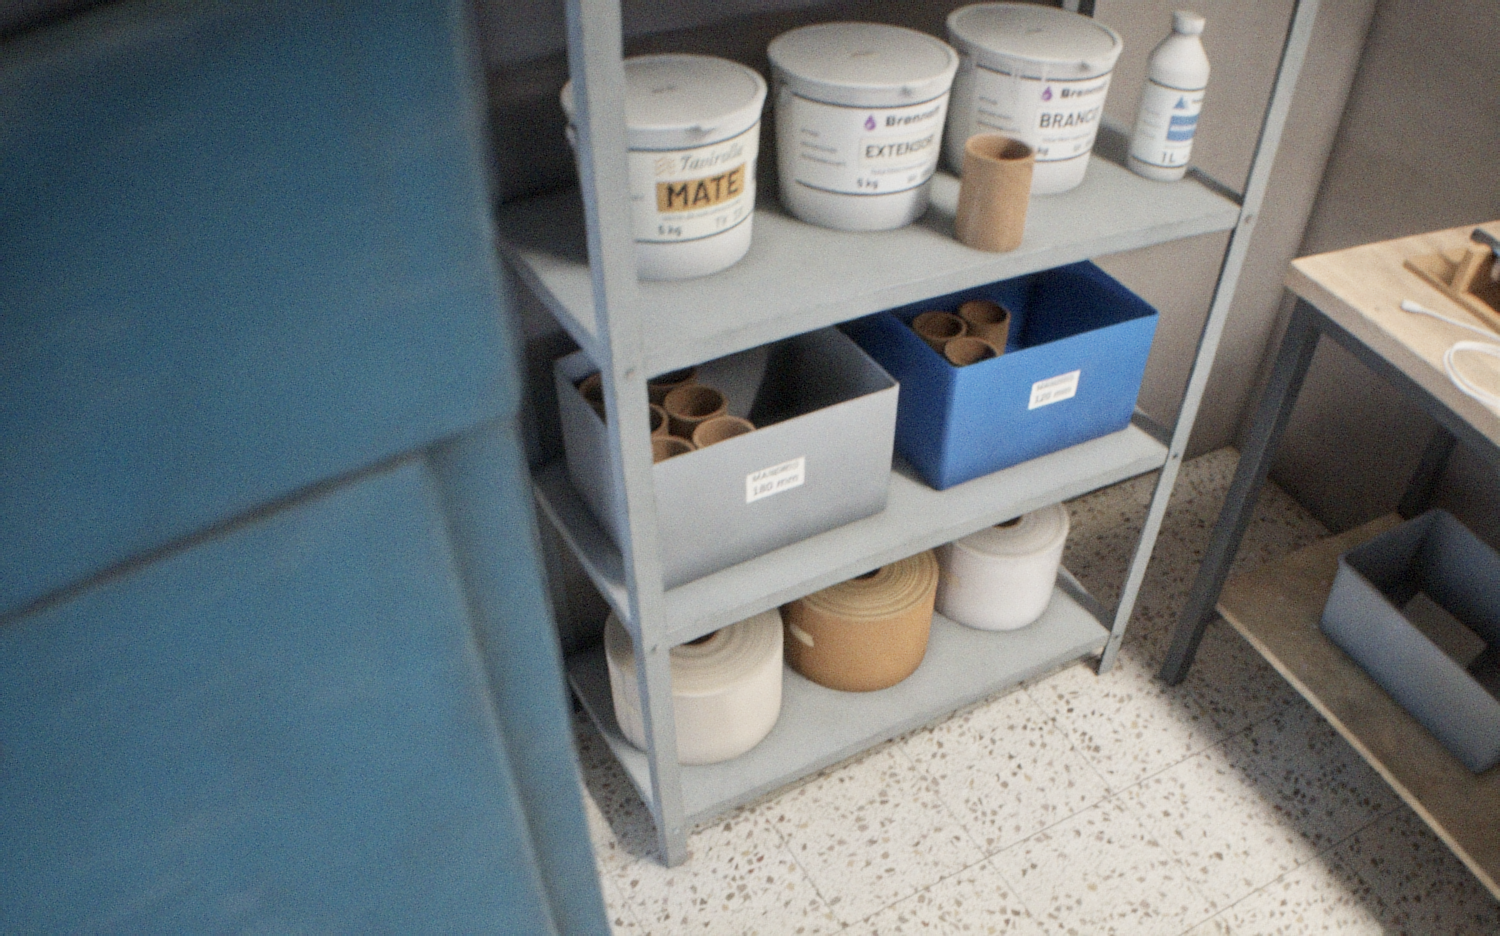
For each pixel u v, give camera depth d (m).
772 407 1.850
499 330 0.383
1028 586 2.131
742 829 2.105
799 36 1.310
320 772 0.497
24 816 0.424
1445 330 1.503
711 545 1.614
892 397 1.567
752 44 1.427
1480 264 1.507
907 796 2.155
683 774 2.015
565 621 2.085
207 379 0.339
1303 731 2.276
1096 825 2.135
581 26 0.910
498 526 0.473
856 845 2.094
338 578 0.427
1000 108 1.370
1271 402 1.762
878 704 2.111
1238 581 2.180
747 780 2.012
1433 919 2.051
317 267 0.331
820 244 1.375
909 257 1.364
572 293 1.301
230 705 0.443
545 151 1.413
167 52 0.257
